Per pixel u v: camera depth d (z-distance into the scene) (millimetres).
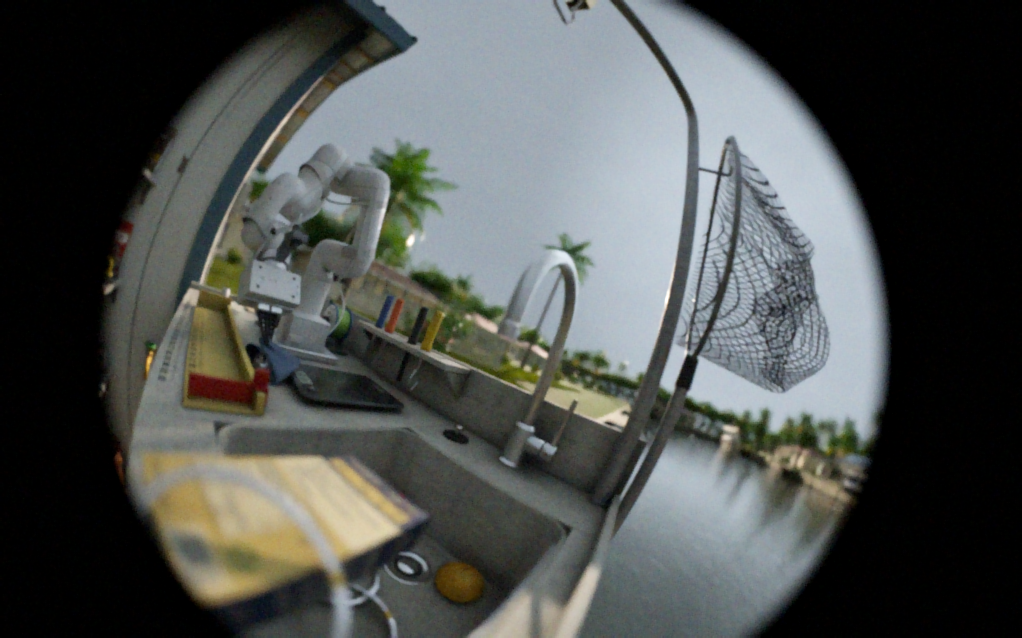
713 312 298
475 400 601
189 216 512
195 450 140
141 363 454
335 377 504
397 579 276
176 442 127
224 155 527
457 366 576
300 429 294
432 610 243
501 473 428
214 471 80
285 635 59
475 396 603
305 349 585
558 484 454
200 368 251
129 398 402
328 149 424
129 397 402
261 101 522
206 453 149
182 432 143
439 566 336
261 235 367
